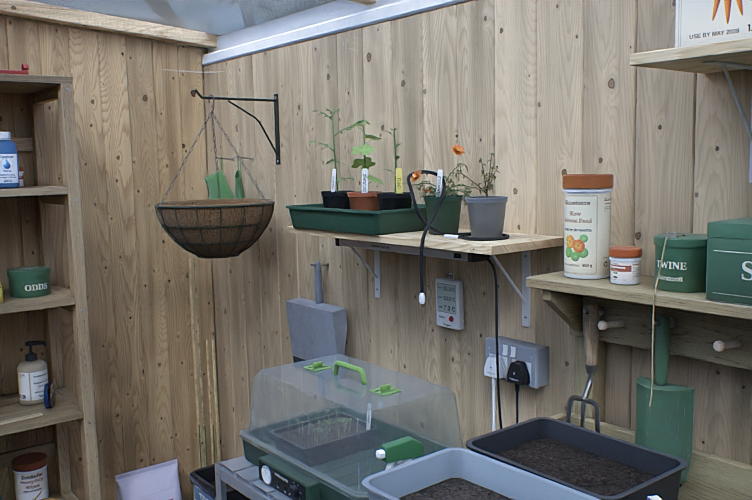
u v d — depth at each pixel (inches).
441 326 78.08
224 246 90.91
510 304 70.46
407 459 59.32
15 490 97.94
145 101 108.93
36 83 87.31
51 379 102.40
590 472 53.13
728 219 53.75
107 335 108.09
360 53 84.39
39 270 91.92
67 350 104.77
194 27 108.61
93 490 94.05
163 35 107.35
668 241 51.30
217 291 116.90
